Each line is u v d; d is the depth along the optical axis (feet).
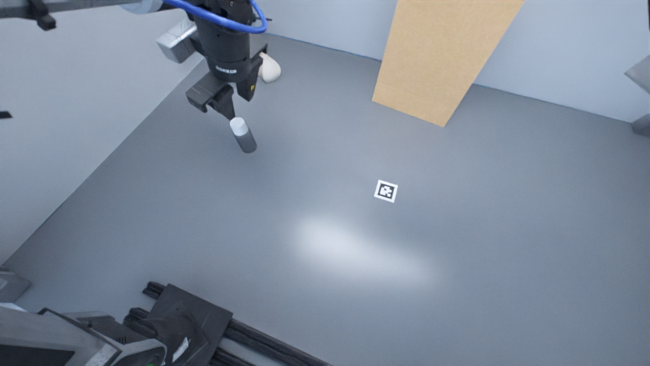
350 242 1.475
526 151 1.801
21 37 1.187
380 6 1.890
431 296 1.339
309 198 1.610
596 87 1.825
